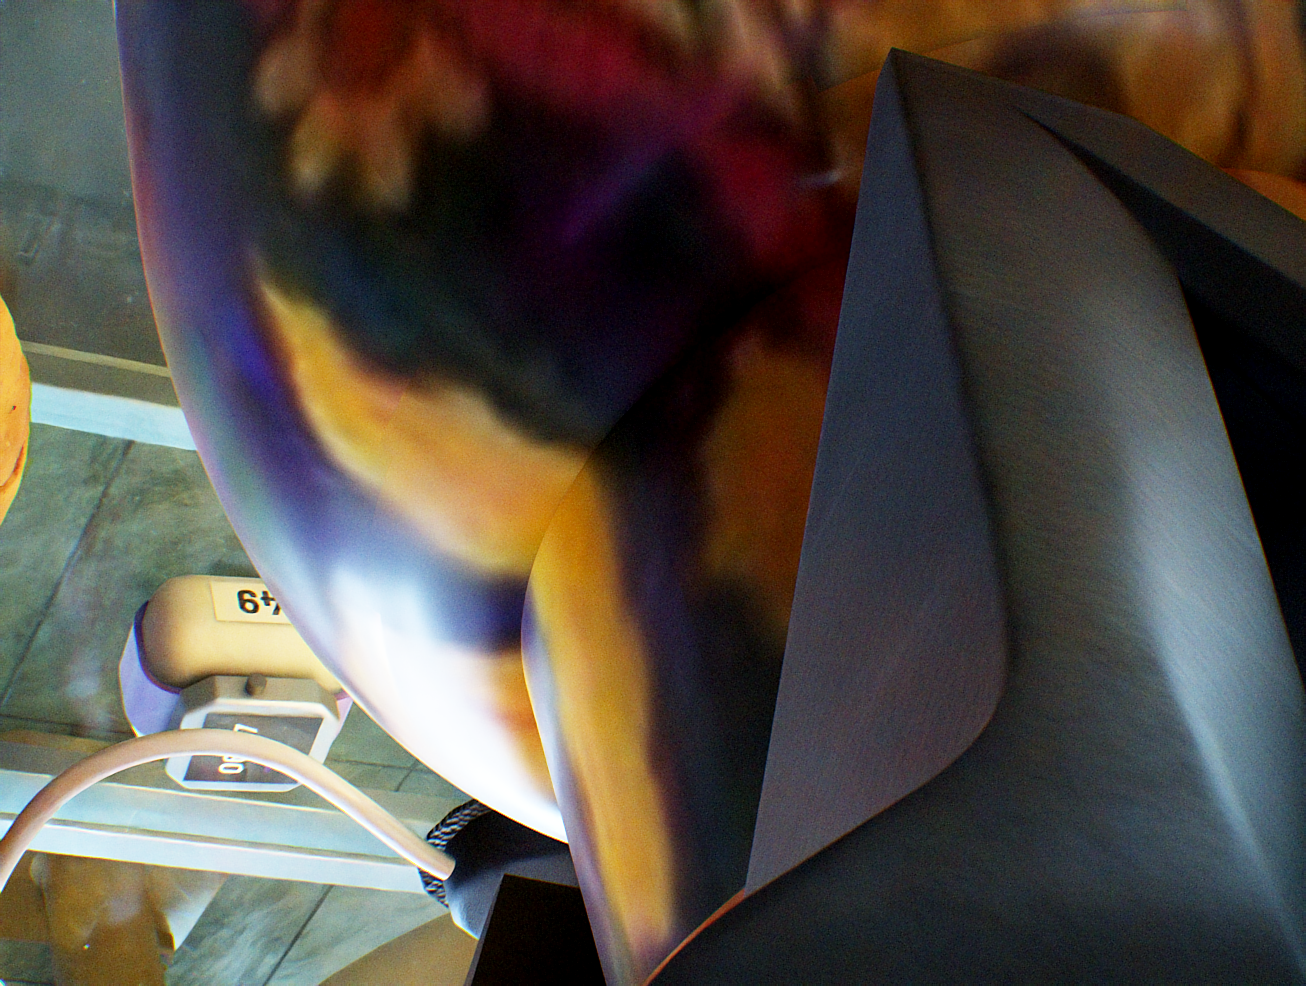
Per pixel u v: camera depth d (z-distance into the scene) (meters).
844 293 0.092
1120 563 0.056
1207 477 0.071
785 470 0.108
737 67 0.109
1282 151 0.114
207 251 0.127
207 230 0.126
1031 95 0.103
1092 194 0.092
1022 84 0.109
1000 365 0.067
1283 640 0.065
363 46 0.117
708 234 0.111
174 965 2.239
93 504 1.810
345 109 0.117
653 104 0.110
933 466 0.065
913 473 0.068
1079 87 0.109
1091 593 0.054
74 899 1.989
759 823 0.072
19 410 0.364
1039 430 0.063
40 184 0.946
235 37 0.124
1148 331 0.080
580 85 0.111
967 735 0.052
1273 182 0.114
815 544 0.079
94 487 1.799
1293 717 0.060
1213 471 0.072
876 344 0.081
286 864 0.896
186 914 2.130
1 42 0.896
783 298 0.112
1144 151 0.100
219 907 2.191
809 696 0.071
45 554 1.835
